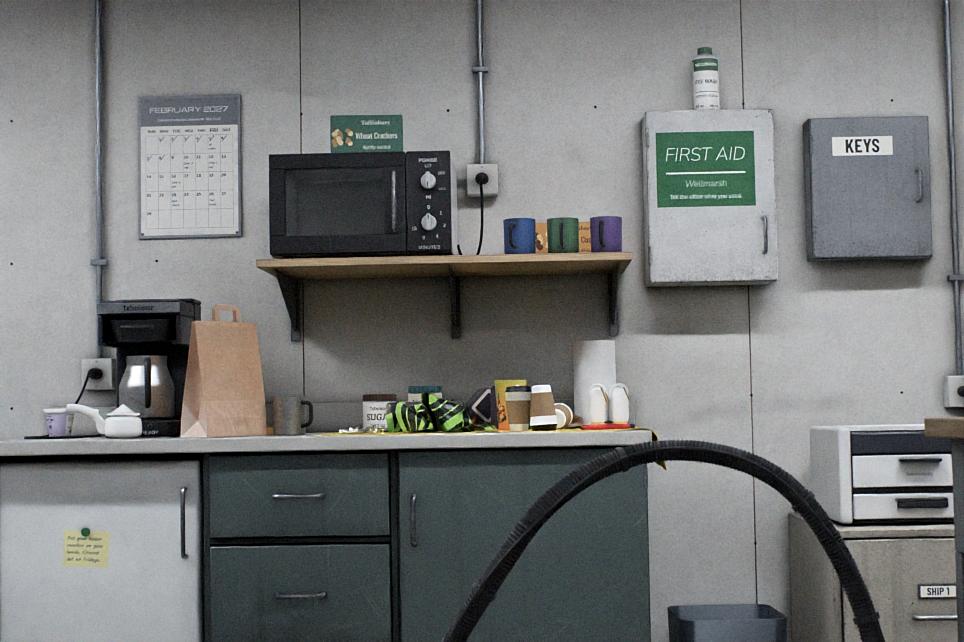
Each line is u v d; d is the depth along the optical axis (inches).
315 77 173.11
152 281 172.40
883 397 169.26
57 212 173.14
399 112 172.61
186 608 148.11
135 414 150.25
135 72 173.73
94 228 172.92
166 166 172.77
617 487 146.13
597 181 171.53
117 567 148.52
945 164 170.43
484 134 171.43
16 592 148.68
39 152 173.57
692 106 171.66
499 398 155.79
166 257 172.50
